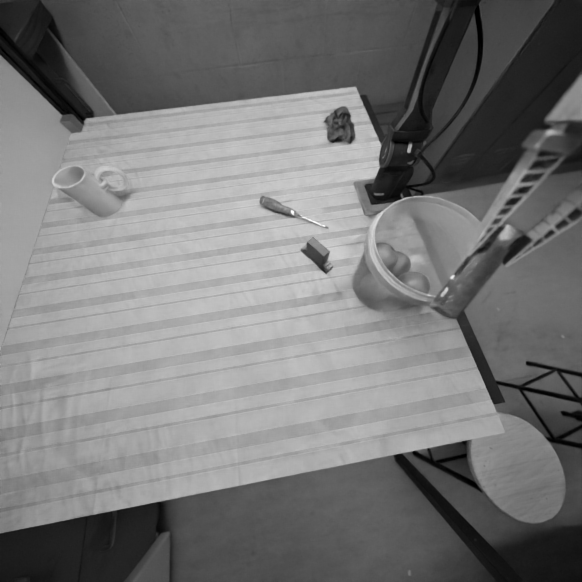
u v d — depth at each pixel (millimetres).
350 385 405
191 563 872
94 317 459
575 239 1388
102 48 842
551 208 1478
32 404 401
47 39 781
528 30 740
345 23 901
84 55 851
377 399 396
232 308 462
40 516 343
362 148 631
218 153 632
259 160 619
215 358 426
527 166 155
